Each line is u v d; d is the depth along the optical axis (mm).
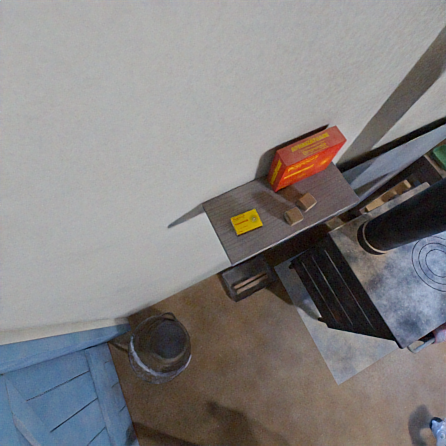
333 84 346
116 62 189
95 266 538
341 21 253
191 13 183
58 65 173
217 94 265
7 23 141
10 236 314
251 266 1604
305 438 1311
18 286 450
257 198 502
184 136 300
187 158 343
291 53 261
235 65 242
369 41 300
